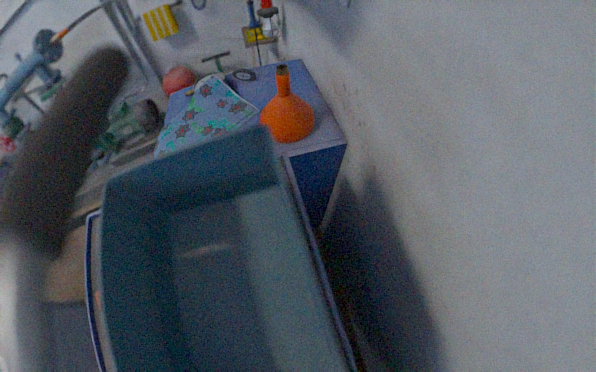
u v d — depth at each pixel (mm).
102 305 98
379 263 413
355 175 430
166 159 161
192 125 435
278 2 580
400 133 233
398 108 220
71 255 1064
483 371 119
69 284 948
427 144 191
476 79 107
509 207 107
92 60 52
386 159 286
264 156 211
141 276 162
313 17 353
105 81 58
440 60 132
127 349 99
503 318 109
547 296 69
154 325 148
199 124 435
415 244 259
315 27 366
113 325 99
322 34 347
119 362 83
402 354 357
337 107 413
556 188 66
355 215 501
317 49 405
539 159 76
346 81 330
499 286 119
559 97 50
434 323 228
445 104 148
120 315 112
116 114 916
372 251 441
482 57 93
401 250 304
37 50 279
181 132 427
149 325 141
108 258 125
